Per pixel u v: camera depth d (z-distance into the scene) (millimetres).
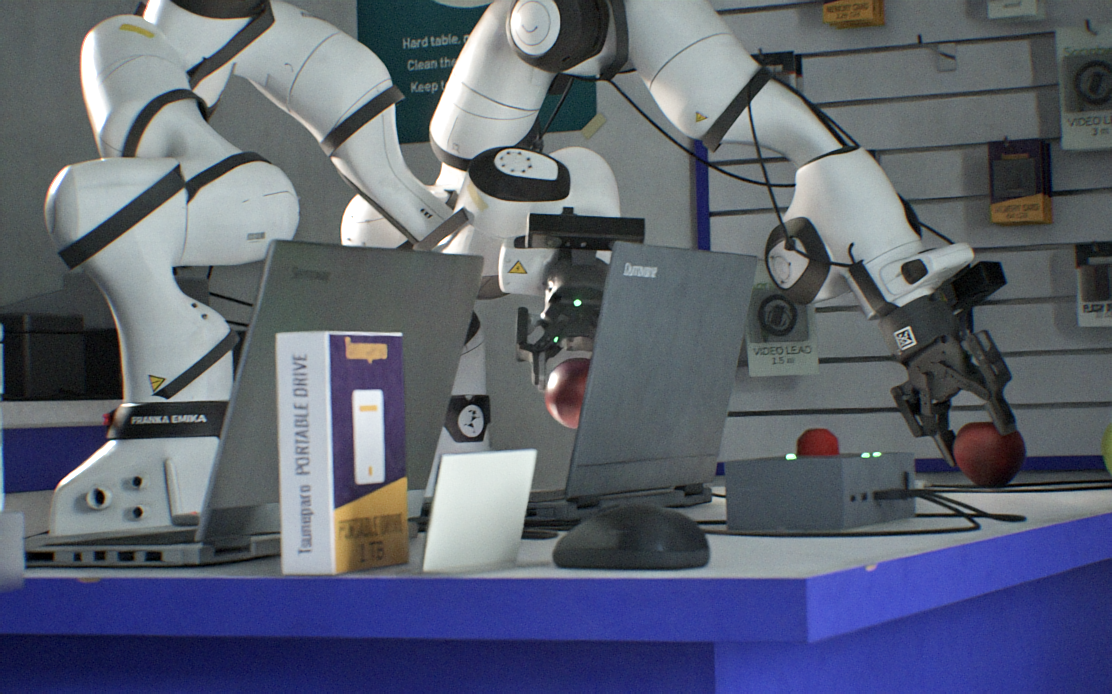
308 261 1745
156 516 2669
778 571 1527
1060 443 3869
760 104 2915
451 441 3137
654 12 2930
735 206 4080
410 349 1908
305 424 1610
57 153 4627
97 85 2830
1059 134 3870
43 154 4639
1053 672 2293
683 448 2413
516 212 2911
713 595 1492
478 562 1623
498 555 1640
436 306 1925
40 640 1790
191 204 2690
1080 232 3857
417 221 3011
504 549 1644
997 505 2299
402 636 1574
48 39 4635
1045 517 2064
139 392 2692
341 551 1613
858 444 3997
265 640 1717
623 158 4181
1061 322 3868
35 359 3734
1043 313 3880
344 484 1620
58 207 2669
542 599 1536
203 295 4208
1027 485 2712
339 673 1694
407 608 1572
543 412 4238
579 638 1526
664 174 4151
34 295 4647
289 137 4433
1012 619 2180
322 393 1606
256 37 2967
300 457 1611
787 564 1587
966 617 2061
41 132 4641
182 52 2932
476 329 3162
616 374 2240
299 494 1612
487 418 3172
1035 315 3885
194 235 2698
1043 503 2312
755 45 4066
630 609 1513
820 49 4023
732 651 1611
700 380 2415
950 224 3938
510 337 4262
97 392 3923
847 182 2774
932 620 1981
